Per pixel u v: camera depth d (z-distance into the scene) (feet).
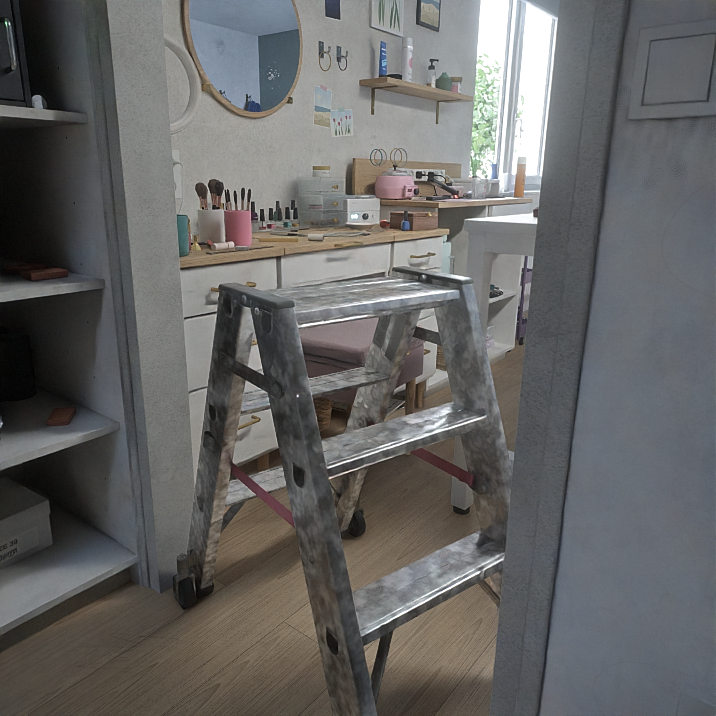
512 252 4.929
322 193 8.348
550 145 2.138
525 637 2.626
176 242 4.189
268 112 7.250
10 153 4.554
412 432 3.401
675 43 1.833
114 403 4.392
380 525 5.629
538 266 2.258
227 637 4.245
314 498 2.913
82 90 3.790
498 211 9.213
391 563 5.079
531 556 2.544
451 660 4.073
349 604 2.930
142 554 4.668
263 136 7.334
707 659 2.210
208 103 6.637
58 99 3.984
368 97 8.740
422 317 7.766
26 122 3.847
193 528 4.454
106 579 4.644
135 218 3.913
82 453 4.891
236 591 4.712
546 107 14.731
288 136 7.655
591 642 2.485
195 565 4.526
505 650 2.732
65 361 4.731
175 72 6.257
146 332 4.134
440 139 10.453
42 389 5.044
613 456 2.262
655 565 2.253
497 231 4.938
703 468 2.078
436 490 6.274
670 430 2.118
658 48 1.863
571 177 2.117
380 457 3.166
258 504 5.957
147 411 4.260
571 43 2.027
